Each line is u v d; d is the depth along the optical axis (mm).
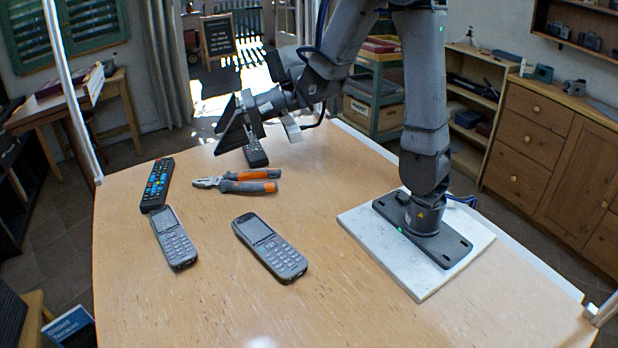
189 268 442
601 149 1080
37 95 798
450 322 354
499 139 1673
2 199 1483
